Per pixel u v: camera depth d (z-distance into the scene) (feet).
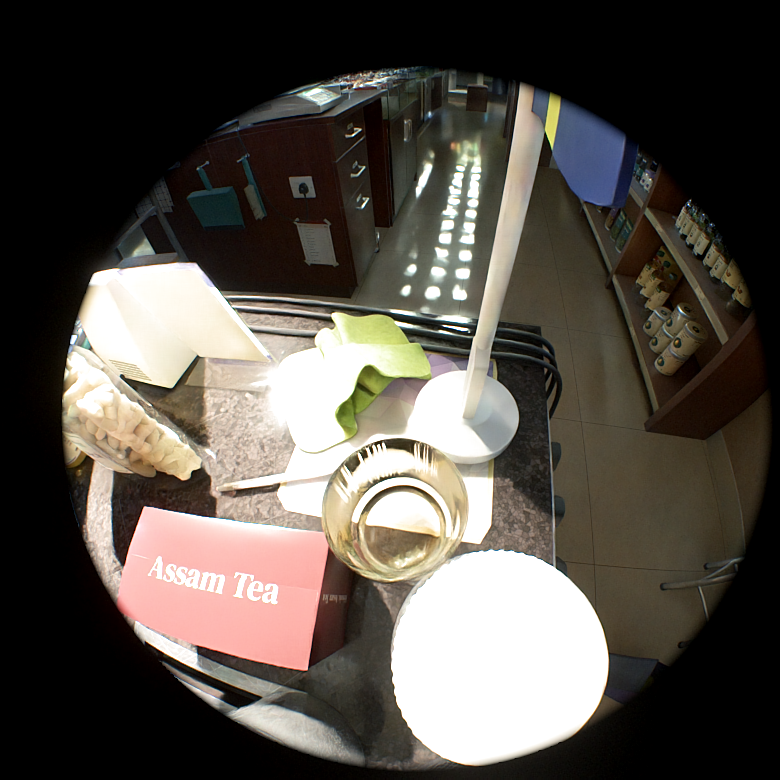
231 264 5.469
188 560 0.510
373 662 0.634
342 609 0.641
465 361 1.085
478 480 0.855
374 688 0.606
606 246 6.268
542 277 6.205
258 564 0.512
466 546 0.768
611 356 5.052
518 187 0.389
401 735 0.554
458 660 0.324
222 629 0.454
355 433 0.919
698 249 3.540
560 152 0.226
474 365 0.678
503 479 0.860
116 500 0.816
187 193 4.254
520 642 0.333
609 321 5.520
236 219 4.423
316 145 3.607
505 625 0.343
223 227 4.579
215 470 0.875
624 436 4.246
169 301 0.778
